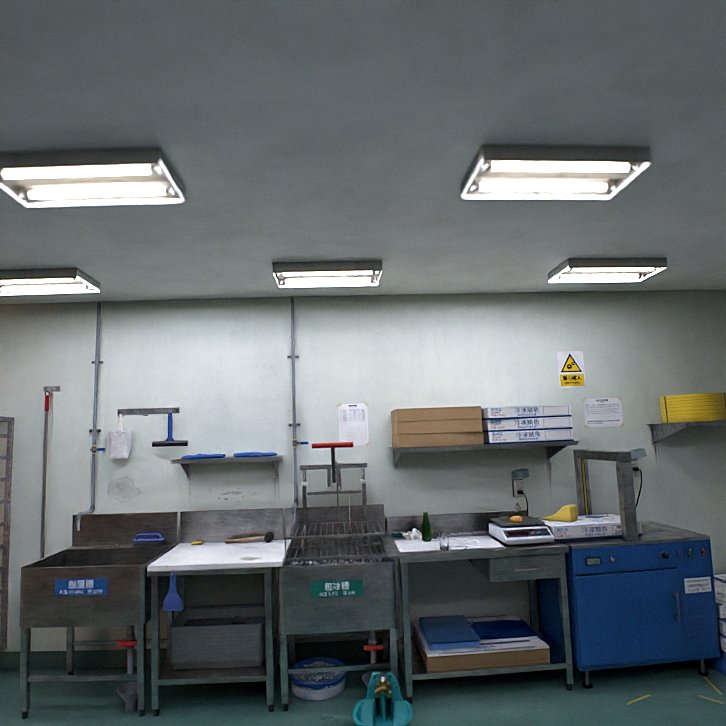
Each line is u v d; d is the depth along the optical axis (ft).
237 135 5.486
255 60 4.375
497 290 12.024
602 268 10.071
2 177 5.724
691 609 9.289
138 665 8.790
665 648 9.112
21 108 4.821
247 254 9.103
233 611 10.331
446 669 9.057
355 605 9.084
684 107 5.172
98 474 11.226
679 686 8.960
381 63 4.473
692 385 12.189
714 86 4.832
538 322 12.217
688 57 4.435
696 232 8.671
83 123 5.125
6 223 7.355
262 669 9.124
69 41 4.029
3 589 10.583
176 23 3.921
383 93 4.885
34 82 4.475
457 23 4.036
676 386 12.165
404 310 12.096
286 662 8.922
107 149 5.593
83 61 4.263
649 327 12.342
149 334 11.721
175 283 10.606
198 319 11.826
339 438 11.592
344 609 9.065
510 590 11.307
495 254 9.548
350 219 7.784
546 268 10.474
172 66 4.394
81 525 10.862
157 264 9.418
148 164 5.602
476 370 11.977
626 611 9.175
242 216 7.529
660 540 9.444
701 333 12.390
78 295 11.155
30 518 11.017
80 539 10.820
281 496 11.357
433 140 5.721
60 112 4.924
